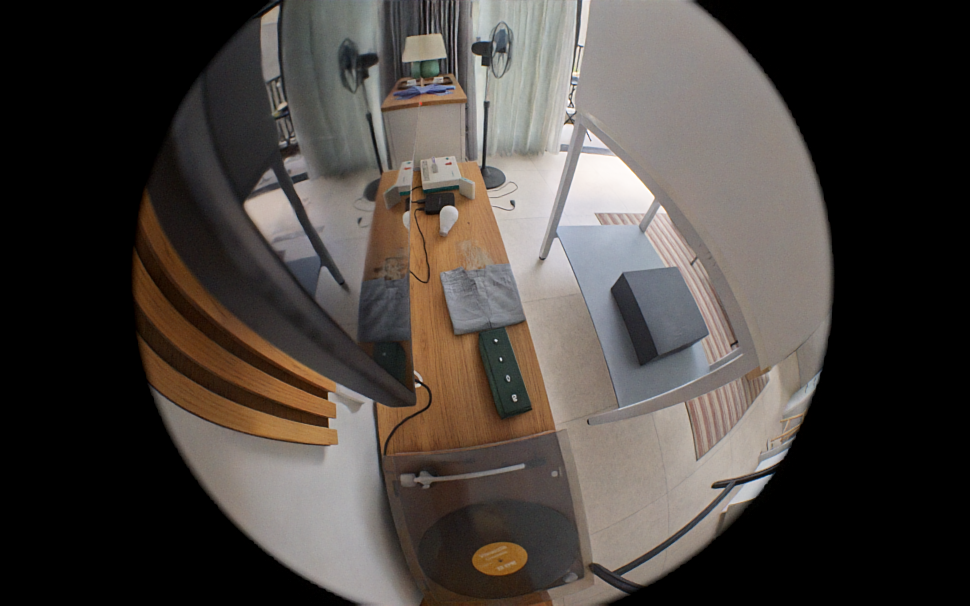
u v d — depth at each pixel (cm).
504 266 72.3
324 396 28.9
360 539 19.8
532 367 56.1
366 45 9.3
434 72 115.5
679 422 86.0
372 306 11.8
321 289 6.7
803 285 11.6
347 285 8.9
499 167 201.0
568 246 118.3
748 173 20.9
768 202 18.0
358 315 9.7
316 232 6.6
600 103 58.7
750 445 60.2
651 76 34.9
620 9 28.4
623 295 94.9
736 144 21.4
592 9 38.2
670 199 44.7
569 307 125.3
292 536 8.2
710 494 51.4
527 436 43.3
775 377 84.2
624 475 74.8
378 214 14.7
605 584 29.6
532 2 93.9
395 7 14.2
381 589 11.0
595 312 97.6
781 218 15.7
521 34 121.2
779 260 17.5
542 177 195.0
